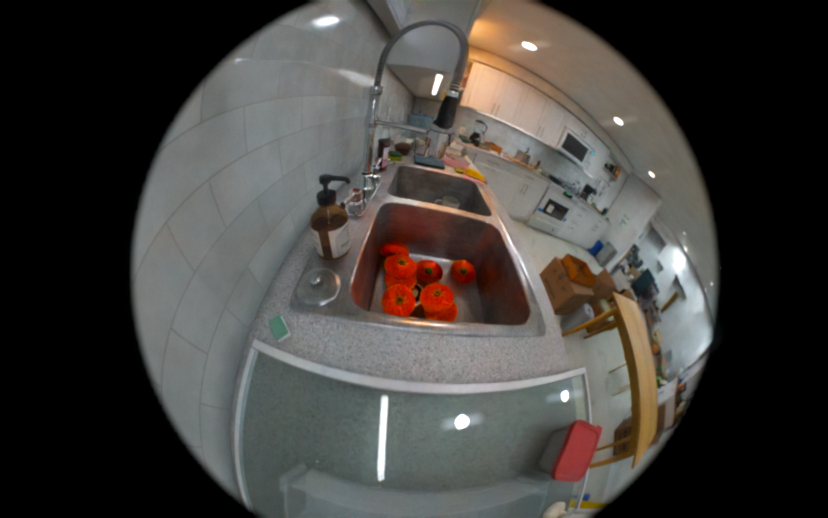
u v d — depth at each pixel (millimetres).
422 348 263
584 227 2567
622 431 516
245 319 189
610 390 1022
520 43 465
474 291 609
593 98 672
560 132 1599
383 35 222
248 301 198
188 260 73
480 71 1171
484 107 1588
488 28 392
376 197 509
